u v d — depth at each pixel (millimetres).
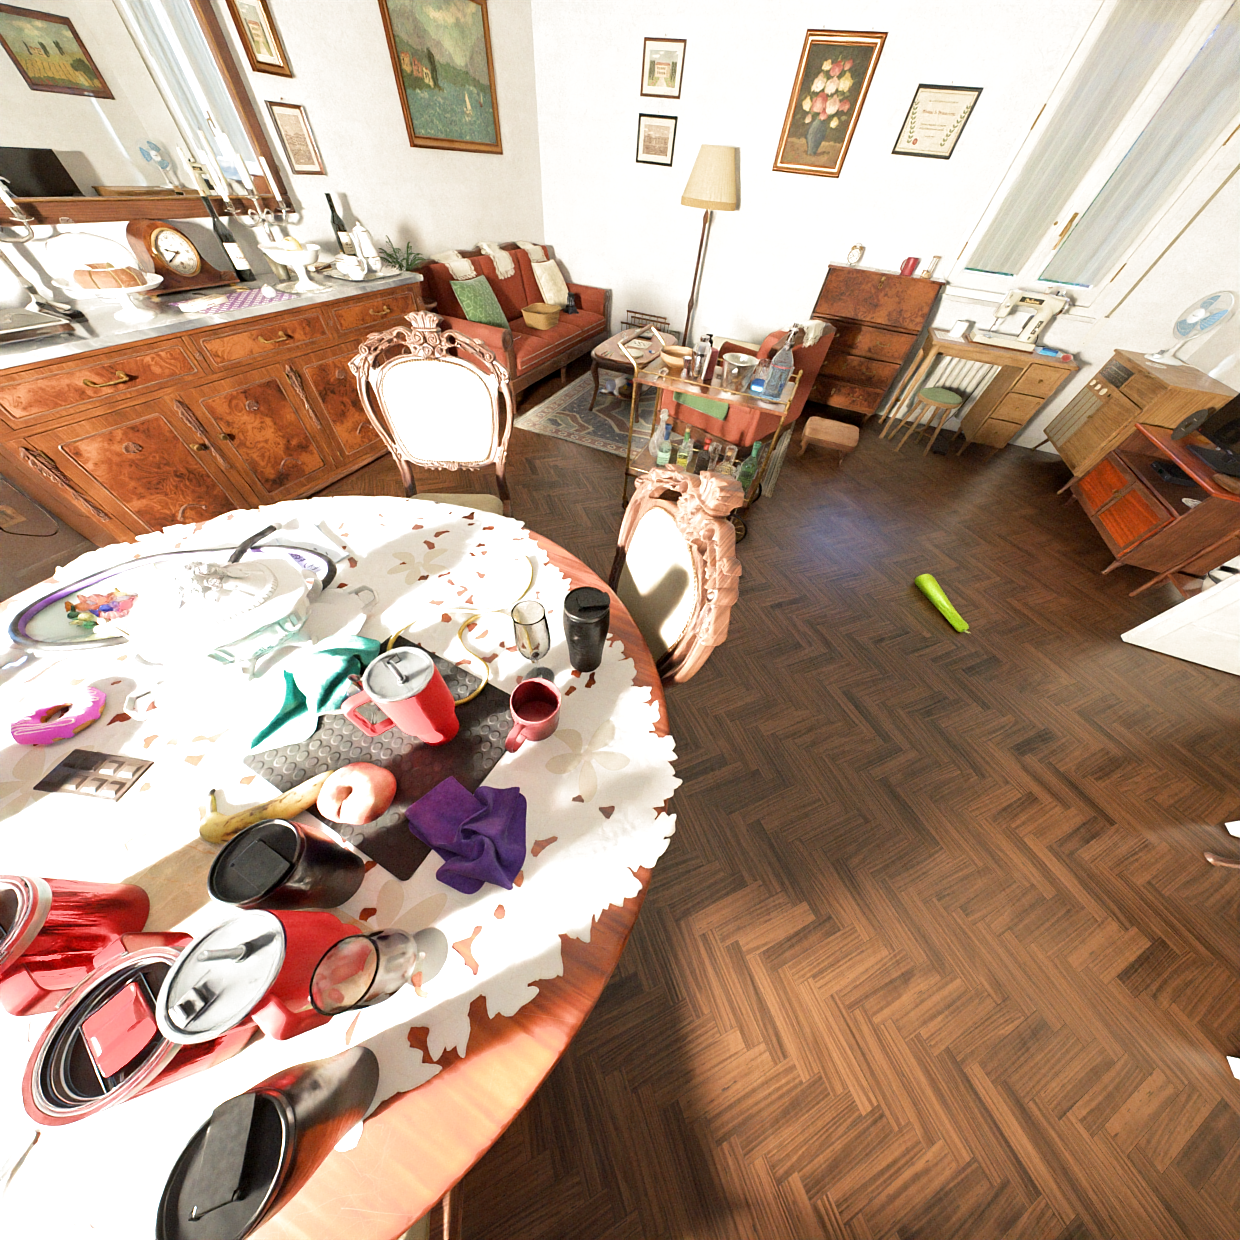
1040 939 1184
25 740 599
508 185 3263
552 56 3017
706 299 3718
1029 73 2349
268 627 655
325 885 451
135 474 1561
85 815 565
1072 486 2814
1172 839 1405
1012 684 1803
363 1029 451
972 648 1929
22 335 1249
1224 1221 874
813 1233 824
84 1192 371
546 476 2650
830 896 1215
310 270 2177
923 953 1141
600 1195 835
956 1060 1005
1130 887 1294
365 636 800
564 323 3554
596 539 2256
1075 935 1197
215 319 1592
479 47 2650
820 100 2693
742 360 1807
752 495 2056
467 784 627
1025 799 1459
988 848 1339
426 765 641
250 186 1839
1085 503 2650
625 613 894
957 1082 980
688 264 3587
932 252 2984
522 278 3500
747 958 1104
